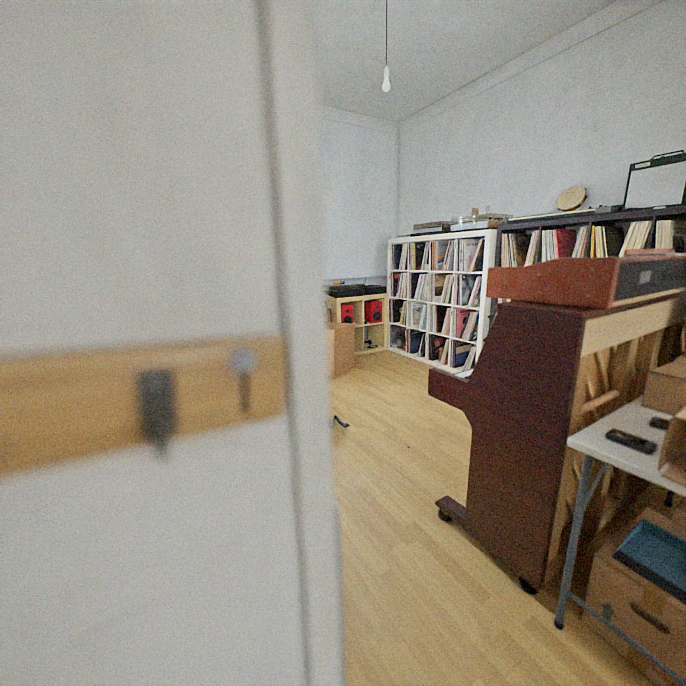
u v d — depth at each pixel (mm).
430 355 3871
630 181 2239
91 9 189
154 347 222
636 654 1007
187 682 311
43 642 241
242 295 265
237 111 237
